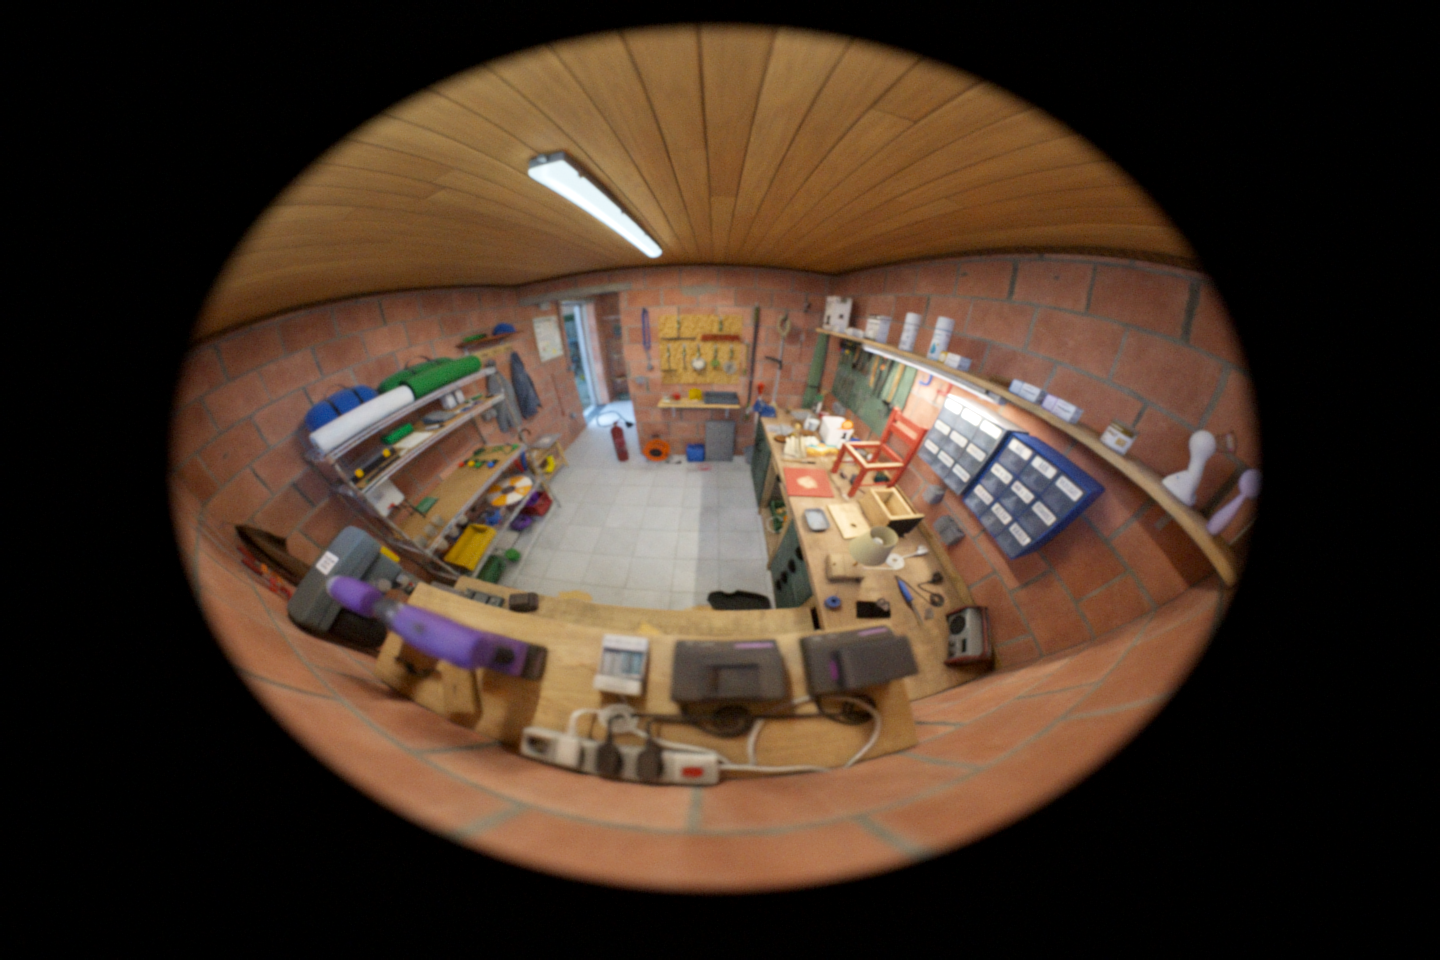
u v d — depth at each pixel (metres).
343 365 0.556
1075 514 0.335
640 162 0.287
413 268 0.539
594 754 0.147
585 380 6.077
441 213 0.258
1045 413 0.357
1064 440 0.413
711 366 2.377
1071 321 0.297
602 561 1.812
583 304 3.329
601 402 4.579
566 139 0.145
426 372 0.889
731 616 0.833
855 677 0.223
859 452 1.578
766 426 1.962
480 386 1.665
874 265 1.178
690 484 2.661
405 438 0.935
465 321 1.323
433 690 0.173
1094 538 0.283
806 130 0.148
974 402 0.739
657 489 2.581
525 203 0.383
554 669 0.289
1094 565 0.258
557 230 0.680
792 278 1.791
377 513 0.623
